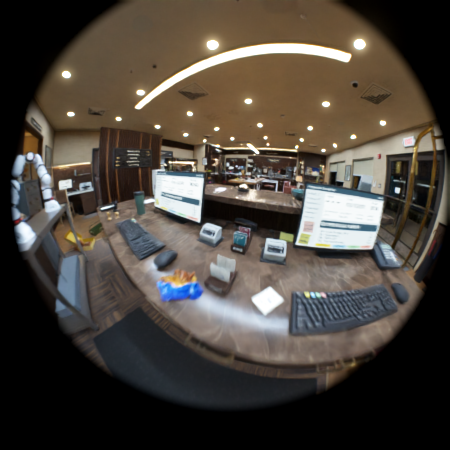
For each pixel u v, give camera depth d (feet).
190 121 10.265
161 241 1.564
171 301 0.675
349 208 1.078
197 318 0.566
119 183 5.655
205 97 6.095
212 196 2.179
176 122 10.147
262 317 0.591
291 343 0.288
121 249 1.109
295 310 0.565
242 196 2.142
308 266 1.128
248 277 1.082
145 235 1.512
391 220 0.720
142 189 7.563
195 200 2.054
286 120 8.581
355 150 8.593
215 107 7.588
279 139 15.131
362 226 0.952
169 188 2.351
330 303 0.488
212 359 0.783
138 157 6.748
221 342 0.372
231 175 27.156
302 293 0.727
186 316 0.564
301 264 1.192
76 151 4.355
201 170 22.964
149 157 7.659
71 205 3.907
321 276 0.906
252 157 26.240
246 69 3.461
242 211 2.410
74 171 4.367
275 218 2.149
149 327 1.222
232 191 2.561
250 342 0.368
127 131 5.421
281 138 14.469
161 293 0.714
